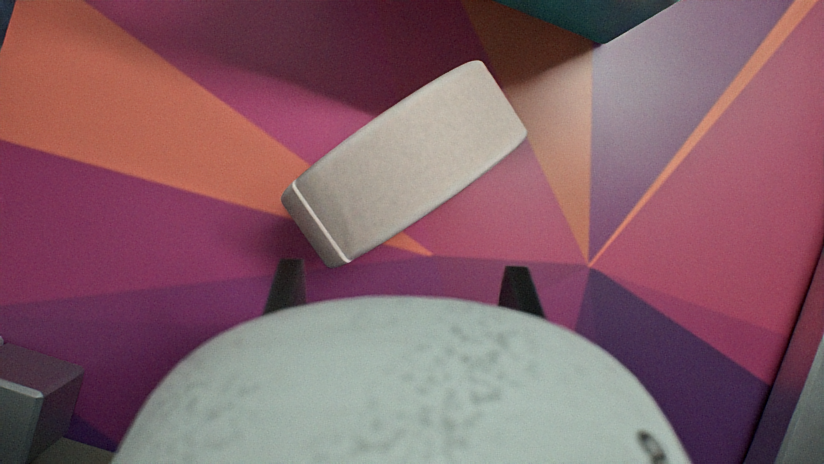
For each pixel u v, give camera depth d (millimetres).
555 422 51
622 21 166
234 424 50
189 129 182
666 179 195
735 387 203
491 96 132
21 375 164
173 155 182
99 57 178
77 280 183
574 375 58
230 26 181
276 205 186
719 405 203
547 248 194
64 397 174
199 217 184
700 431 203
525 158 191
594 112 192
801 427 188
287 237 187
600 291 196
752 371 203
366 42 184
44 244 181
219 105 182
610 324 197
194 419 53
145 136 181
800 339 197
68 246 182
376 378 52
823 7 195
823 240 201
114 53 179
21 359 174
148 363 187
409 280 191
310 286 189
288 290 88
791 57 196
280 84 183
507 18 187
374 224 124
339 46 184
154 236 184
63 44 177
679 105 194
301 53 183
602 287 196
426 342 57
